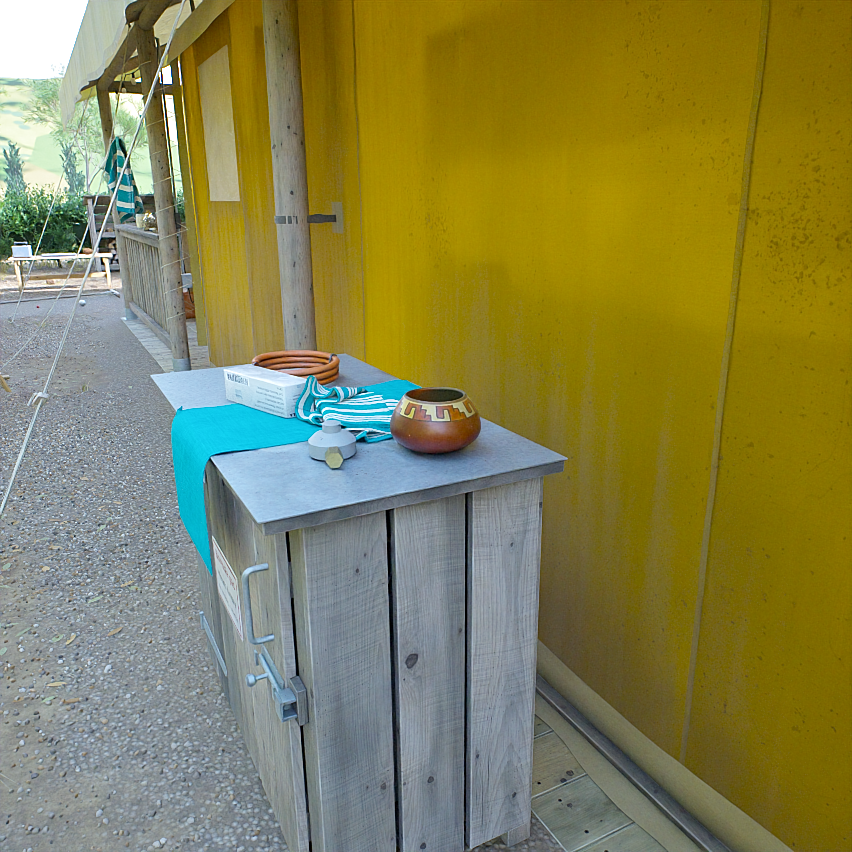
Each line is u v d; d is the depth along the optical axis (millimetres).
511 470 1048
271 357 1604
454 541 1081
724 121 1115
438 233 1954
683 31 1158
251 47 3164
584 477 1548
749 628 1219
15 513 2811
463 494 1067
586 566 1586
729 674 1273
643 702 1485
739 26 1070
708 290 1188
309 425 1255
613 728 1578
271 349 3585
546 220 1539
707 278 1186
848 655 1070
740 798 1295
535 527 1148
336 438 1084
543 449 1129
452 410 1072
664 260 1262
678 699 1395
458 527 1078
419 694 1126
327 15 2395
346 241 2534
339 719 1068
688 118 1173
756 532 1177
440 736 1170
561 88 1438
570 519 1615
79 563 2413
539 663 1813
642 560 1424
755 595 1198
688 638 1347
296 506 931
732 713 1281
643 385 1351
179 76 4469
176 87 4494
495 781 1256
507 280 1700
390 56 2040
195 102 4266
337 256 2632
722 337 1179
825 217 998
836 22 947
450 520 1068
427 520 1049
